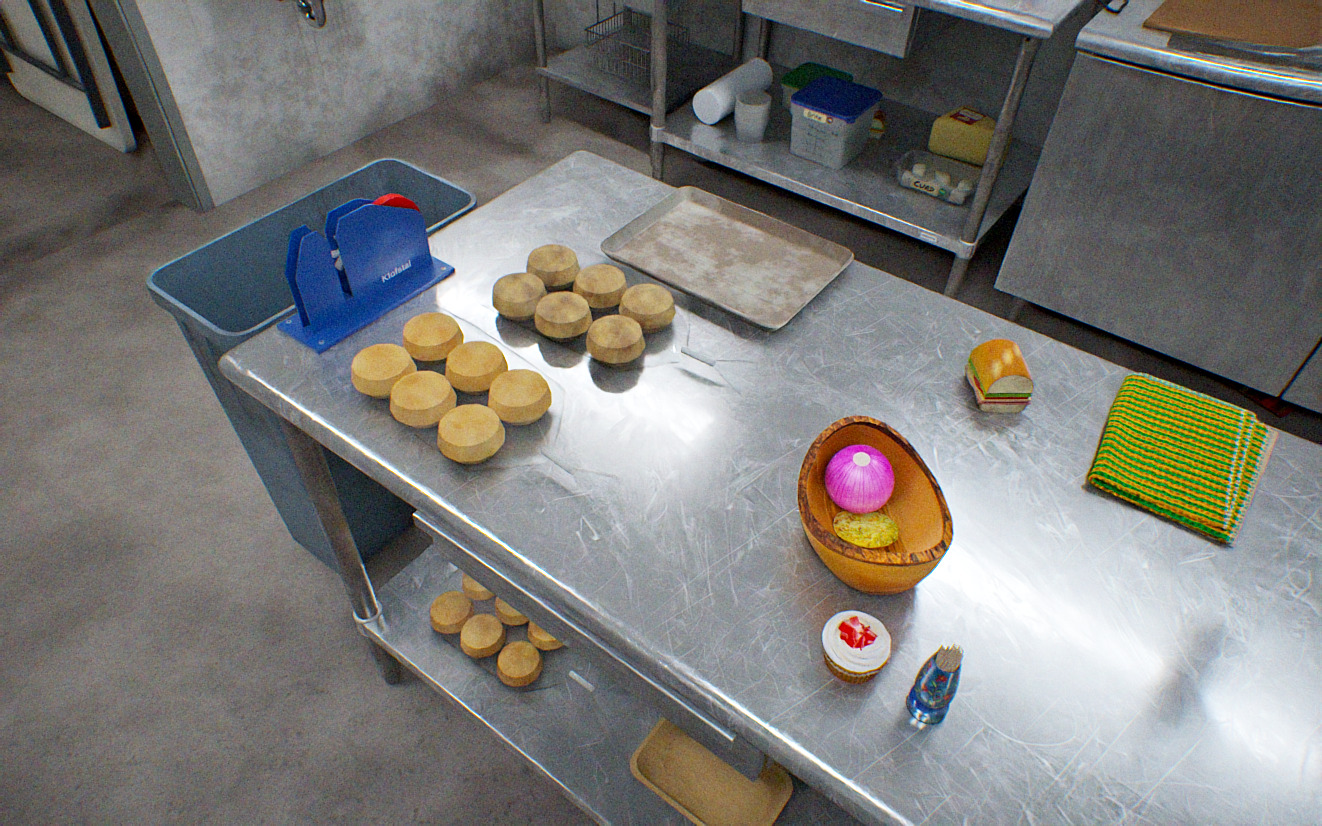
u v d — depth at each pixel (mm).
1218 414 1134
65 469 2231
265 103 3068
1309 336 2135
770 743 843
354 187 1818
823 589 955
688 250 1402
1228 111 1977
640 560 977
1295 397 2232
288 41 3036
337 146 3379
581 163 1589
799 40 3335
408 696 1814
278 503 1953
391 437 1104
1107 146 2167
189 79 2827
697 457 1088
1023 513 1034
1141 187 2173
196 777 1692
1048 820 788
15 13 3254
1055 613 939
